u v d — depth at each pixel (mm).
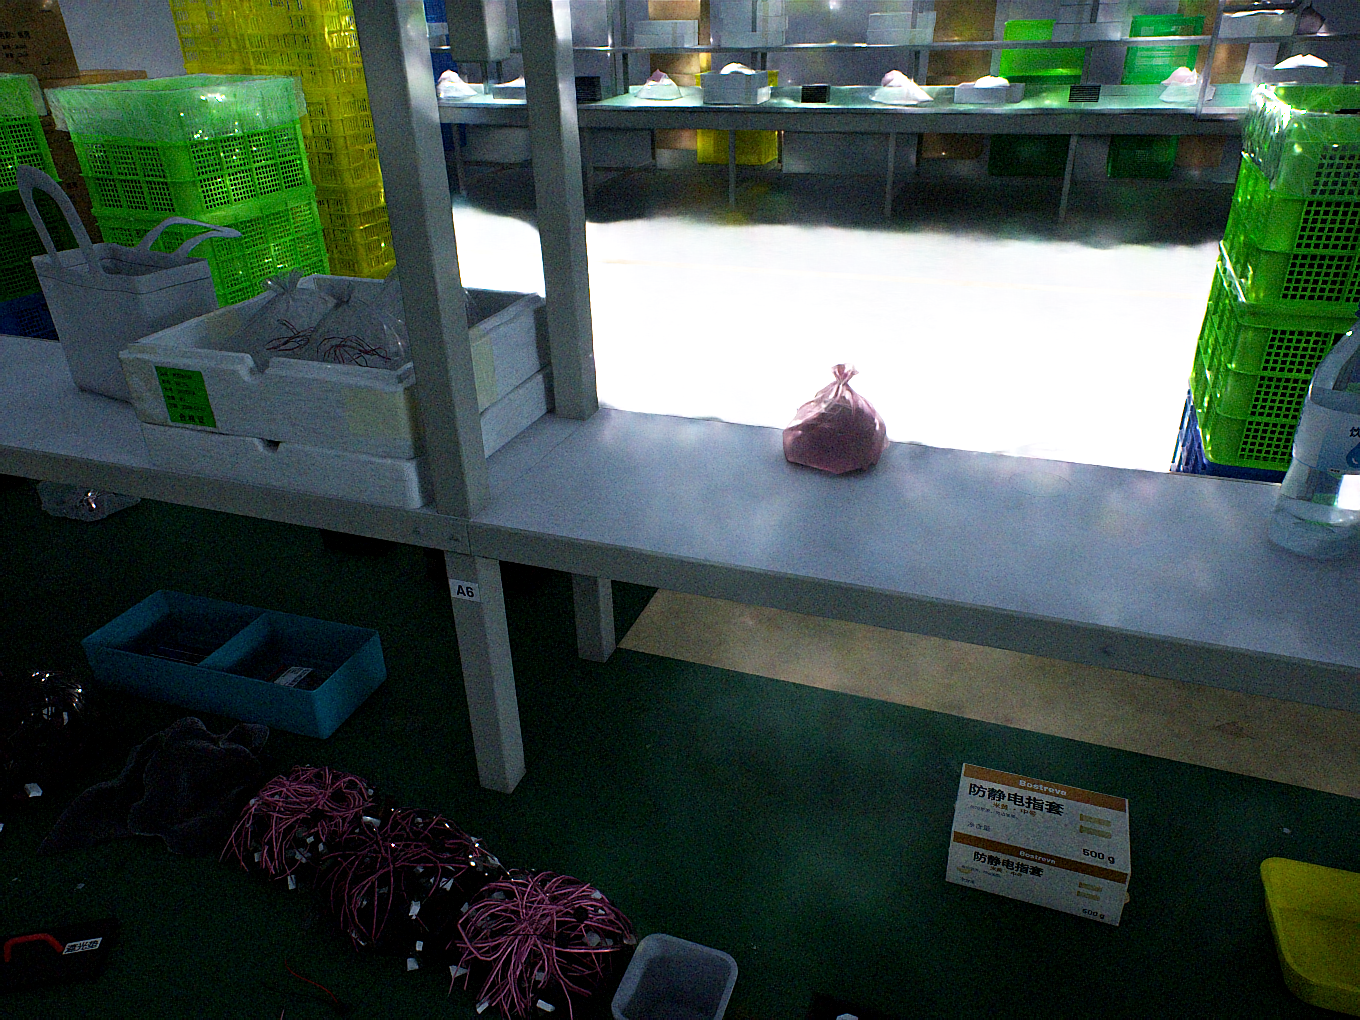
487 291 1201
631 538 929
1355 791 1117
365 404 957
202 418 1037
